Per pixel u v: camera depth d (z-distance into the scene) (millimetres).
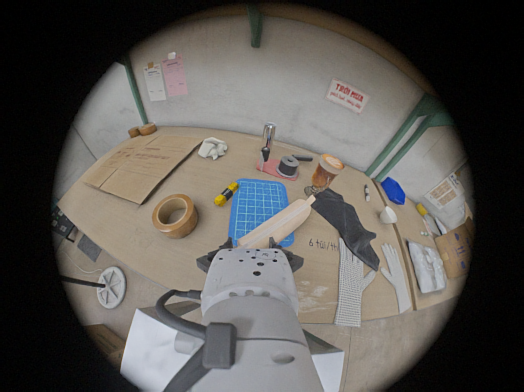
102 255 746
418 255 312
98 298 522
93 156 887
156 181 329
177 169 395
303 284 260
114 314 535
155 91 423
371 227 397
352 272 283
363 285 265
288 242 311
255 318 53
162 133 549
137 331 120
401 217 489
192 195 344
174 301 767
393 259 327
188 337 55
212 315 58
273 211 356
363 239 313
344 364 618
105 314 497
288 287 98
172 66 327
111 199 278
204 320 59
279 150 568
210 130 605
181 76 377
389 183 556
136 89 382
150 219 277
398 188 561
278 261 140
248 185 397
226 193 339
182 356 121
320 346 189
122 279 695
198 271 239
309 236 333
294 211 298
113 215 253
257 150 534
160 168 363
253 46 269
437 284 253
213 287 92
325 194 432
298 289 252
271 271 118
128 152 403
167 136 499
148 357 101
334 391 104
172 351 121
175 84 408
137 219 268
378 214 451
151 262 223
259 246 238
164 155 407
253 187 395
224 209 336
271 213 351
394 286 272
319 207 397
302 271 277
